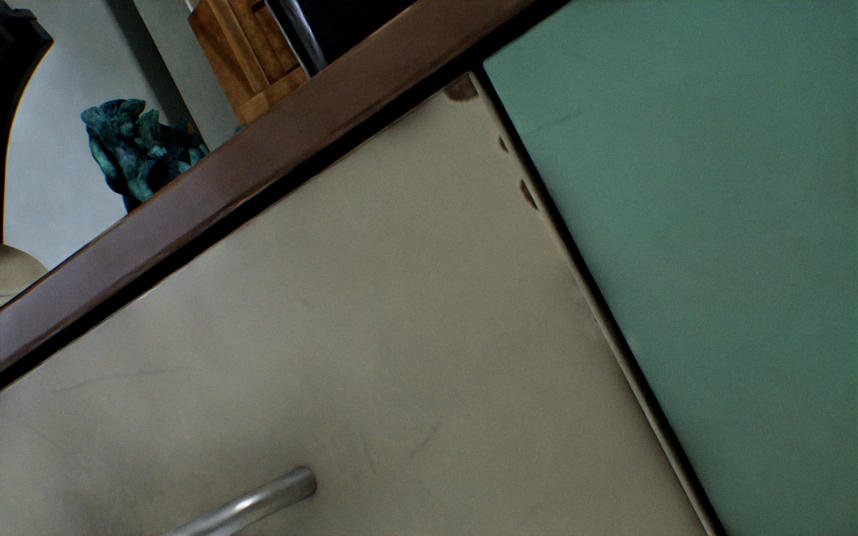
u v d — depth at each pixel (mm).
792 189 504
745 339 523
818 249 503
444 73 571
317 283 613
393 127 579
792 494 526
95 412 694
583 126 538
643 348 544
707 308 528
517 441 580
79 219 1382
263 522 655
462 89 560
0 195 832
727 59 506
